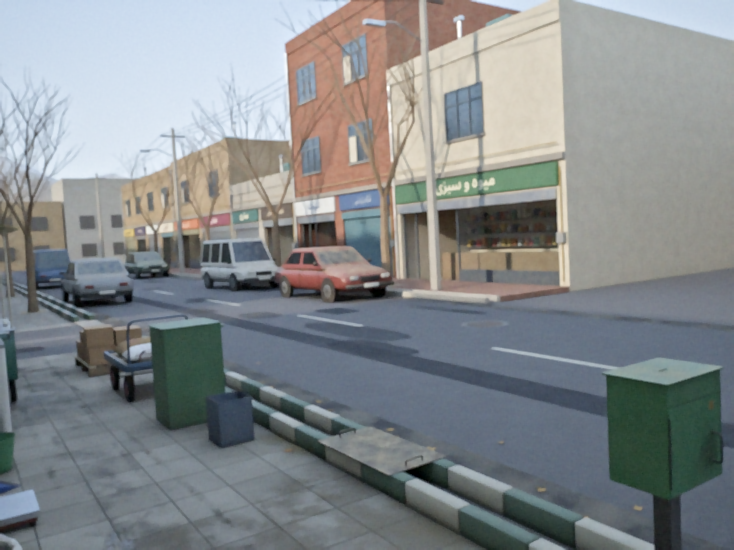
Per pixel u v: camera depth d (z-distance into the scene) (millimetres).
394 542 3426
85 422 6145
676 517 1961
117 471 4747
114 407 6664
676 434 1826
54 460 5075
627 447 1915
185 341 5791
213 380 5947
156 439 5482
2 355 5671
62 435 5752
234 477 4498
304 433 4983
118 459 5016
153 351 6015
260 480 4416
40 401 7112
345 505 3931
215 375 5957
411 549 3341
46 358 9971
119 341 8543
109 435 5674
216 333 5955
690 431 1867
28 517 3837
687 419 1857
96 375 8347
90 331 8345
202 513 3927
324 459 4734
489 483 3783
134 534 3690
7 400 5703
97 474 4707
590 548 3160
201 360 5878
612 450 1961
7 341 7005
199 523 3789
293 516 3815
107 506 4112
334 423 5276
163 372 5771
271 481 4387
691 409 1868
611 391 1947
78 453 5218
